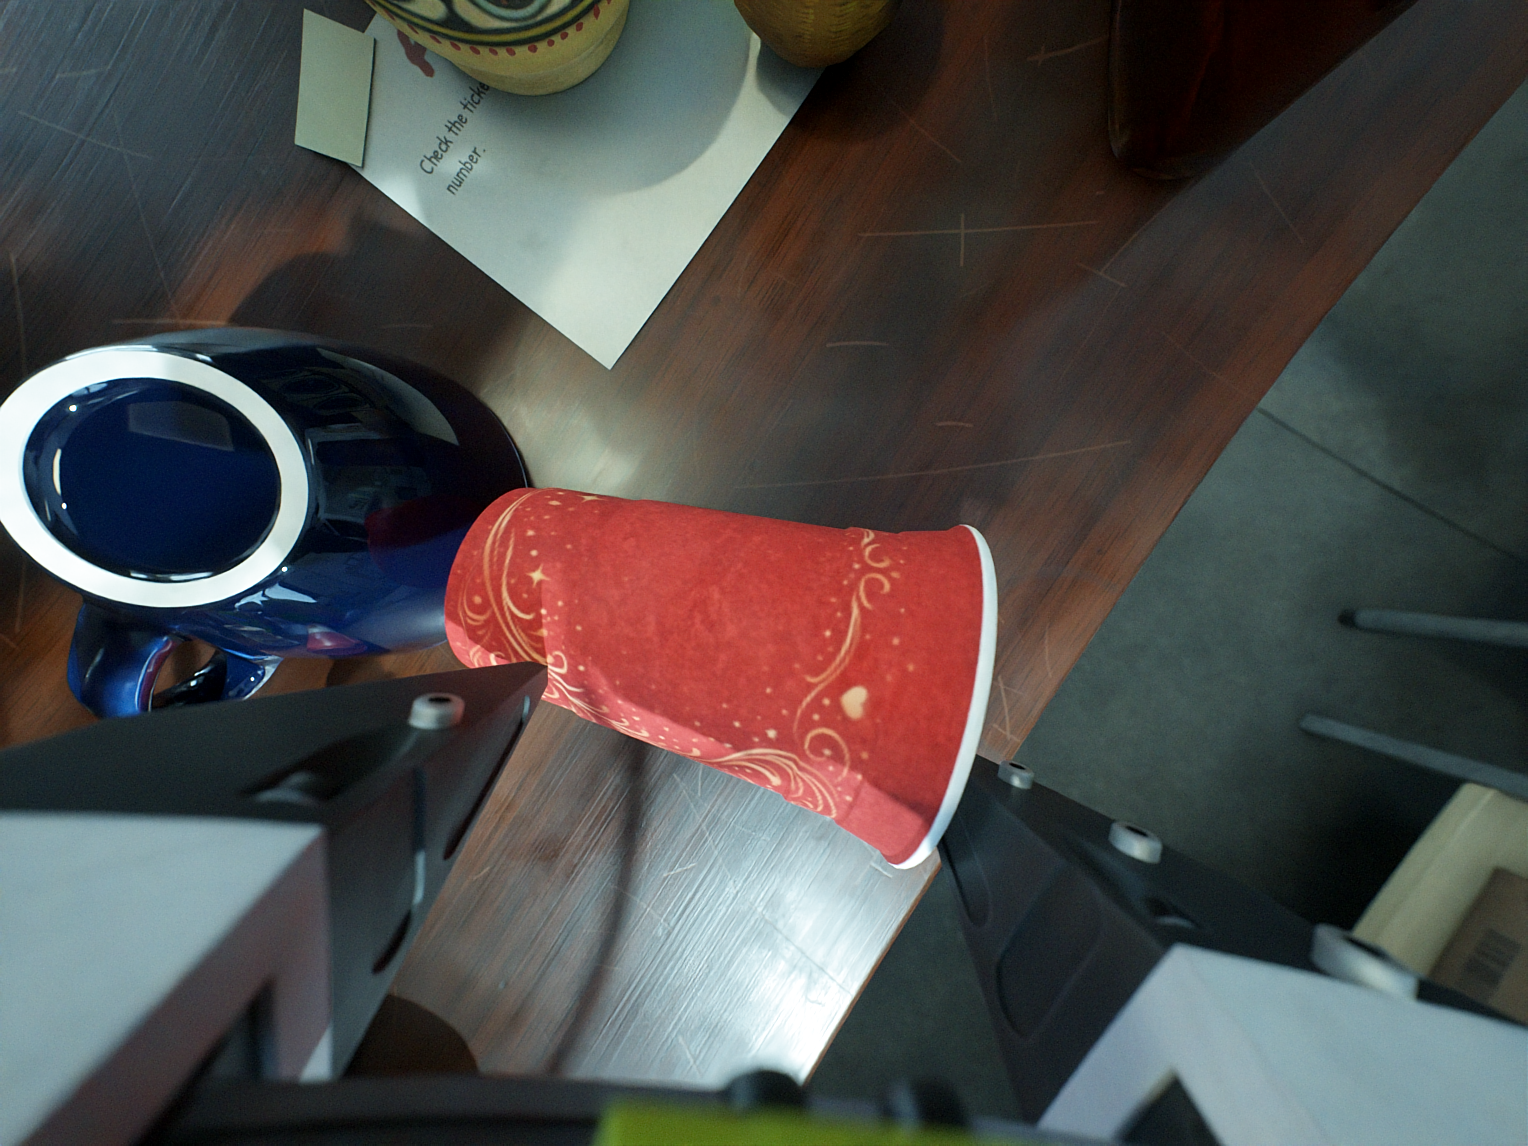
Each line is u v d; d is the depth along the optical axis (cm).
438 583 13.0
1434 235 111.5
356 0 15.0
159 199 15.0
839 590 10.0
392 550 11.7
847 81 15.7
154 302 15.1
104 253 15.0
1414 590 115.0
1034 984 7.4
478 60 13.1
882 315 16.1
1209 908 6.9
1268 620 114.0
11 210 14.9
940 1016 114.7
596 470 15.9
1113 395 16.5
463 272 15.4
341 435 10.9
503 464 14.6
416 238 15.3
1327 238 16.6
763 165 15.7
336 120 15.0
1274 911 7.3
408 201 15.2
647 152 15.4
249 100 15.0
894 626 9.6
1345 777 116.3
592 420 15.8
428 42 12.9
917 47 15.7
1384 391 112.7
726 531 11.2
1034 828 8.0
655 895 16.6
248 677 14.4
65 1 14.8
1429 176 16.6
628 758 16.3
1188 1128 5.5
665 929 16.6
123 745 5.5
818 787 10.1
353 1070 16.4
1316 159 16.4
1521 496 114.9
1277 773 115.7
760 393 16.0
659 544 10.8
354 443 11.0
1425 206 111.2
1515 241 112.3
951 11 15.7
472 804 8.3
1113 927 6.3
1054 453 16.5
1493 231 112.0
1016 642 16.7
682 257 15.6
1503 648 116.3
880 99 15.8
